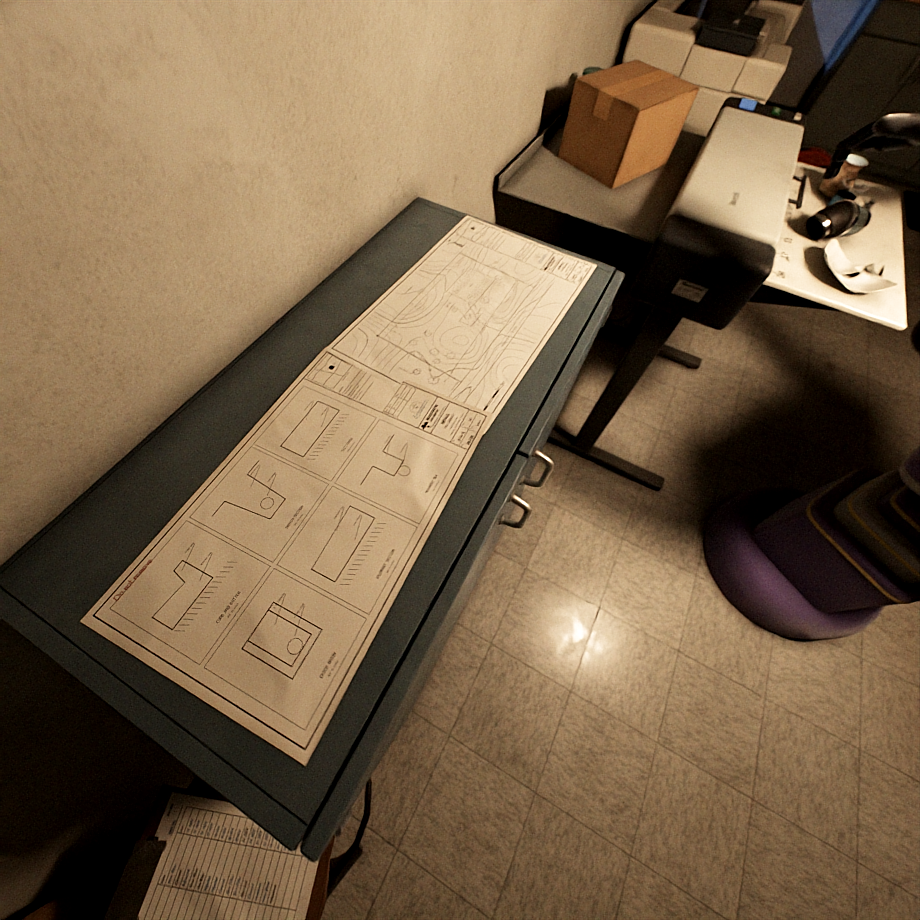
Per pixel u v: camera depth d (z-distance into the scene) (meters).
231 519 0.447
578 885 1.075
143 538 0.433
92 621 0.391
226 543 0.434
